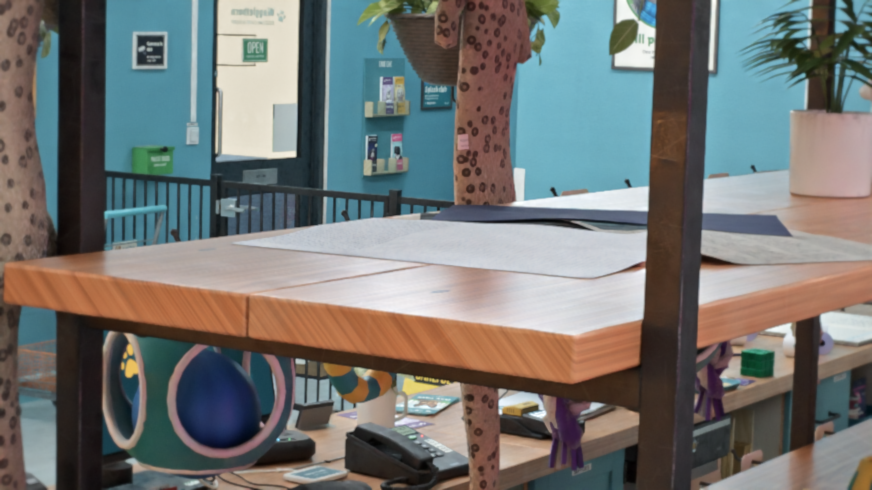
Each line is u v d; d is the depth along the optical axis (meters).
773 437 5.233
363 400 1.763
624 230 1.593
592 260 1.418
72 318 1.415
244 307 1.228
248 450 1.540
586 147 7.831
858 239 1.641
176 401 1.538
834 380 5.453
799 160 2.046
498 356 1.128
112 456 3.376
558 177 7.912
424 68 4.415
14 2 1.357
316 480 3.733
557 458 2.089
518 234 1.517
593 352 1.118
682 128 1.138
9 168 1.376
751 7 7.396
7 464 1.396
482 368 1.135
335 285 1.274
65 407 1.426
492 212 1.728
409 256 1.433
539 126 7.941
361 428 3.842
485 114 1.883
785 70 7.342
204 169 10.116
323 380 9.941
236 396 1.551
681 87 1.136
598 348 1.123
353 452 3.846
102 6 1.401
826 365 5.295
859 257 1.507
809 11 7.255
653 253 1.155
